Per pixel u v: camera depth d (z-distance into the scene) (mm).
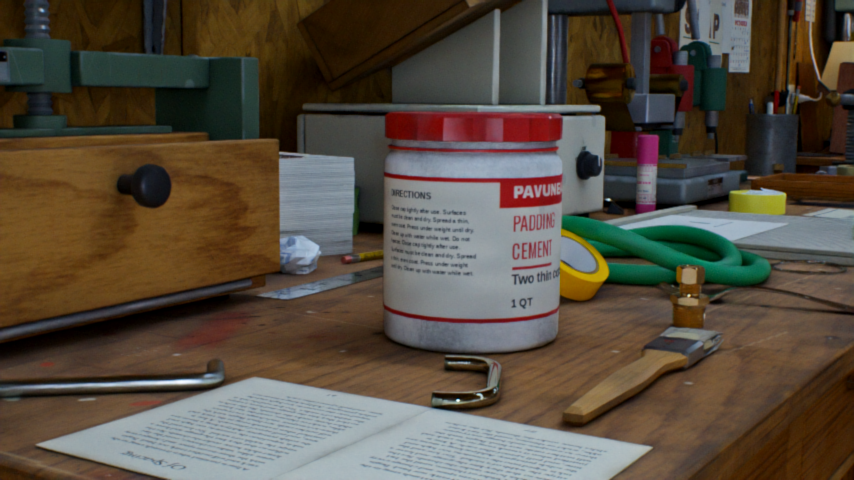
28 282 620
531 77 1297
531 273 646
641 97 1547
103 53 717
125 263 680
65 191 637
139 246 689
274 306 786
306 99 1342
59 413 519
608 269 891
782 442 799
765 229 1203
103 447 467
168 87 771
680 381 588
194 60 788
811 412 866
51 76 688
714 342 654
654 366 583
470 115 626
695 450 473
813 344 680
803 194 1673
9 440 478
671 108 1623
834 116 2986
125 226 678
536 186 642
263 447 470
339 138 1223
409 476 436
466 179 629
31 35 692
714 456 471
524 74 1302
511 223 635
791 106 3120
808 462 870
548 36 1647
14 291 612
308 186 1018
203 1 1185
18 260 613
